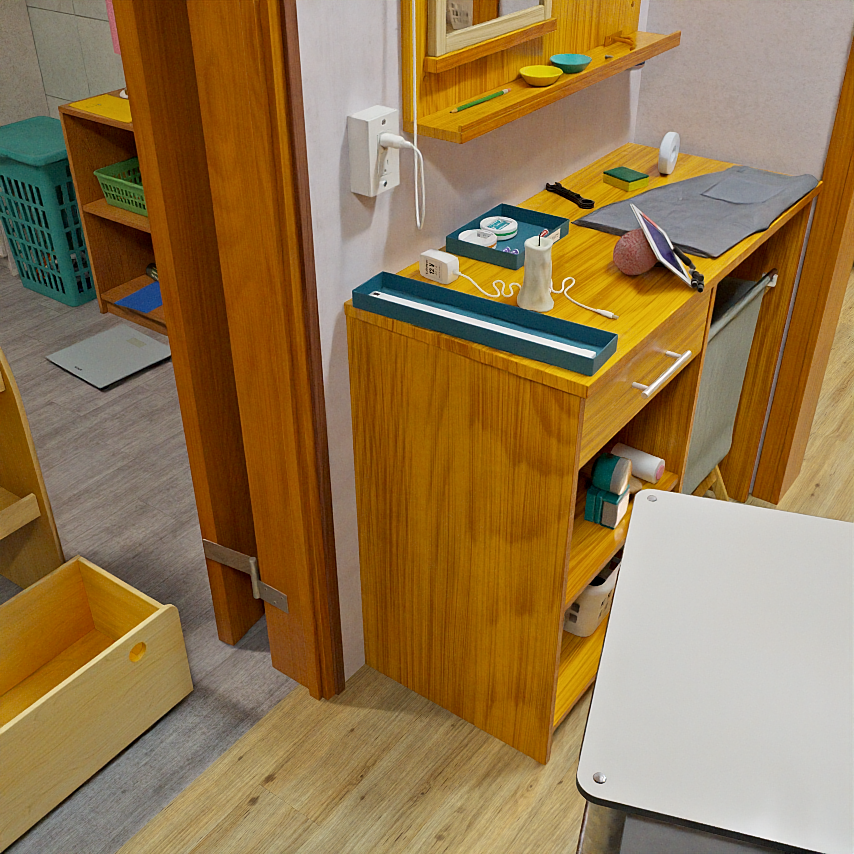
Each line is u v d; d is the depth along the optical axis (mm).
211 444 1905
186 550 2454
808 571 1082
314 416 1688
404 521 1837
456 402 1615
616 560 2183
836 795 847
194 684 2096
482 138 1842
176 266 1682
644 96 2314
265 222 1489
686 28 2186
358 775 1906
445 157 1765
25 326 3439
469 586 1810
